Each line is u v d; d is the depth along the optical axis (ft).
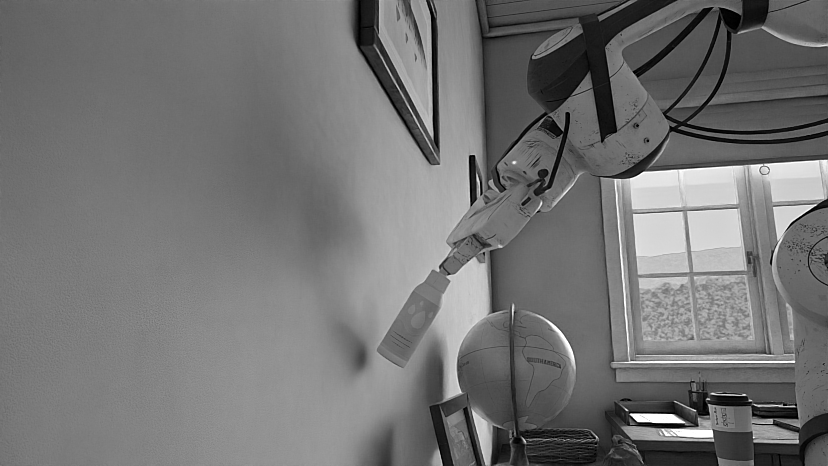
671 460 6.081
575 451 7.316
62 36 0.820
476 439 2.784
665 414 7.555
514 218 2.000
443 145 4.581
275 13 1.541
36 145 0.767
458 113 5.748
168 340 1.022
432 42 3.975
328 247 1.856
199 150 1.149
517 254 9.198
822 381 1.734
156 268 1.000
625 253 8.946
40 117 0.775
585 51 1.897
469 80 7.132
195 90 1.146
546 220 9.195
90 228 0.854
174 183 1.063
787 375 8.065
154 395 0.978
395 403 2.626
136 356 0.938
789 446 5.792
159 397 0.990
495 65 9.836
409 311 2.207
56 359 0.782
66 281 0.805
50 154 0.789
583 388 8.642
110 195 0.898
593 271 8.906
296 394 1.553
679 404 7.603
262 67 1.448
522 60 9.749
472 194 6.509
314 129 1.785
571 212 9.134
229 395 1.216
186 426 1.062
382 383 2.422
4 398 0.703
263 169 1.425
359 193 2.228
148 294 0.975
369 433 2.201
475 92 7.948
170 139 1.057
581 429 8.144
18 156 0.739
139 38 0.985
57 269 0.791
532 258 9.137
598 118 1.983
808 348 1.870
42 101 0.780
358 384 2.096
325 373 1.774
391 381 2.573
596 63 1.896
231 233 1.257
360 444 2.084
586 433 8.081
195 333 1.105
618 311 8.678
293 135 1.620
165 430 1.002
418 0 3.530
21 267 0.735
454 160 5.237
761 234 8.587
